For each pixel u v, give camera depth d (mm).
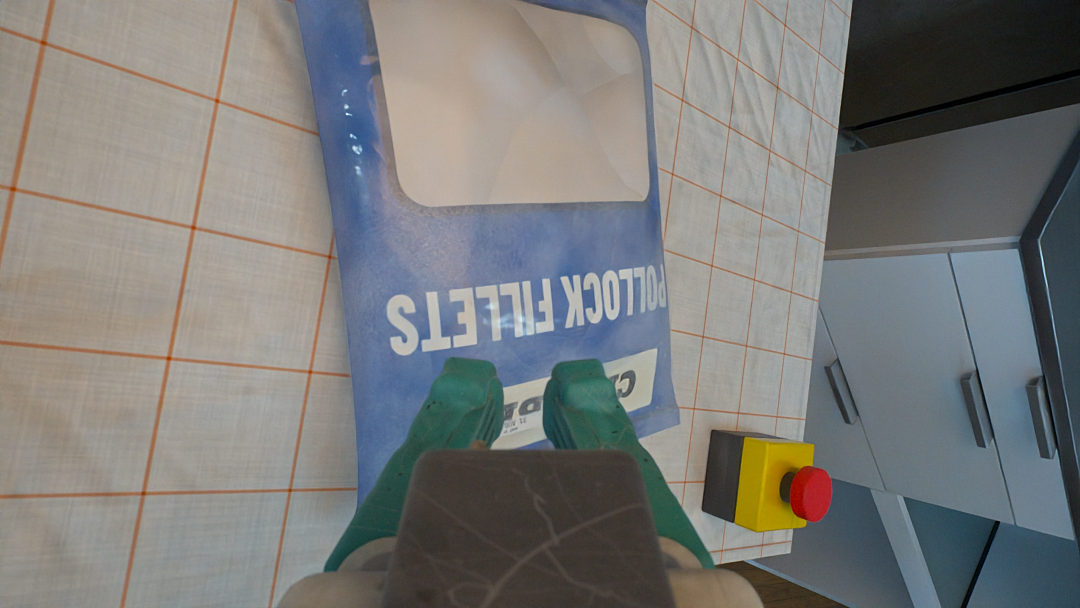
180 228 248
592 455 78
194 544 255
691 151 442
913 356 917
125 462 239
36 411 222
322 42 243
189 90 249
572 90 296
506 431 299
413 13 251
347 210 252
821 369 1072
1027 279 723
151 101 241
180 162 248
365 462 267
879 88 1204
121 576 240
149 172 241
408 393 264
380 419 264
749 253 490
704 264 456
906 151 1099
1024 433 866
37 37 219
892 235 870
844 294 934
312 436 283
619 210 318
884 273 862
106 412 235
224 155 257
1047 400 810
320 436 285
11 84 216
